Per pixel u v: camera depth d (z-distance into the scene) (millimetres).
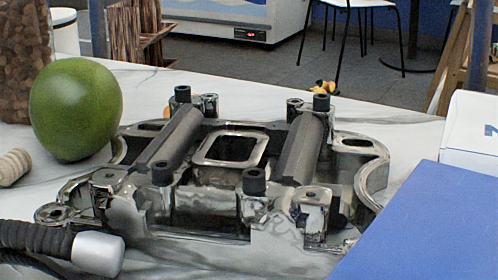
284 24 3903
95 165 407
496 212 174
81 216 308
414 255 156
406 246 160
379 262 154
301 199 281
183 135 357
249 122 398
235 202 294
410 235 165
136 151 409
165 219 303
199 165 329
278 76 3417
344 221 302
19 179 388
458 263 151
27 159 389
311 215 278
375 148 379
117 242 276
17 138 453
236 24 3876
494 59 1989
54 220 304
